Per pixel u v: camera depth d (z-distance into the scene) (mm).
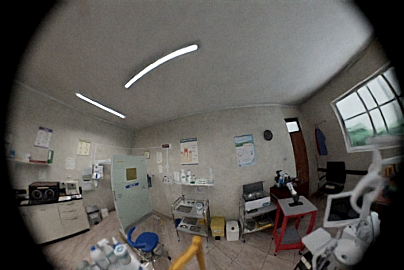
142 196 1112
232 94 1235
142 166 1391
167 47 426
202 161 1472
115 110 1021
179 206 1030
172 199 1362
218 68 745
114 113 1039
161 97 1131
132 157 1184
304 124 1140
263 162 1199
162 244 457
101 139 1050
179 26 261
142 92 904
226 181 1273
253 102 1441
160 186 1502
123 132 1815
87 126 664
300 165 947
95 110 734
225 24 257
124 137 1841
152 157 1755
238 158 1337
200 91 1143
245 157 1311
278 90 969
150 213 1082
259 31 246
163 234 707
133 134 2221
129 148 1979
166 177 1456
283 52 343
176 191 1402
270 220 597
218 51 529
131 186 964
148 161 1756
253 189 1067
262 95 1187
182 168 1517
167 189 1451
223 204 1146
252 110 1511
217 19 221
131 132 2151
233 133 1483
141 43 296
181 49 461
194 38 388
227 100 1408
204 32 337
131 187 955
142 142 1983
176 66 665
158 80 795
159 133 1890
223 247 491
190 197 1312
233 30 300
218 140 1513
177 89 1035
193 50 488
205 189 1308
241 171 1263
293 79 629
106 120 1194
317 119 764
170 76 785
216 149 1477
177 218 1120
